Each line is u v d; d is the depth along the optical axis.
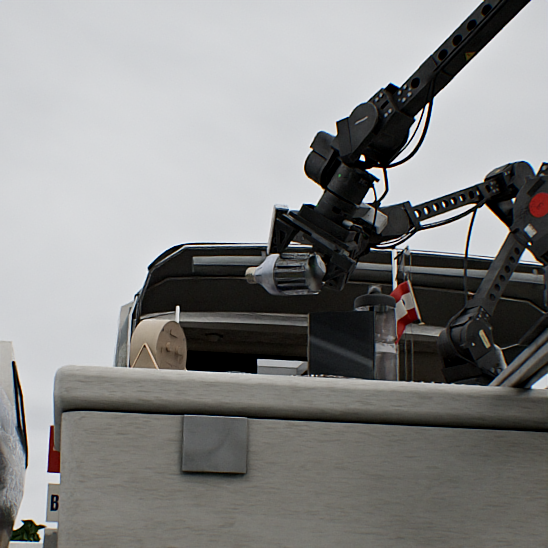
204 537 1.253
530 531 1.311
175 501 1.257
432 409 1.322
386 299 1.764
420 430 1.318
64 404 1.265
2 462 6.368
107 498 1.247
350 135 1.490
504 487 1.318
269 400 1.295
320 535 1.273
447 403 1.326
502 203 2.138
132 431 1.267
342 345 1.684
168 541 1.246
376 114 1.459
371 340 1.680
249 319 7.457
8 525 7.944
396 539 1.285
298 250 5.559
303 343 7.725
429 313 7.026
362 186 1.508
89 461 1.252
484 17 1.347
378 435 1.309
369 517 1.286
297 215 1.531
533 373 1.314
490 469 1.320
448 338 1.920
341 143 1.496
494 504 1.312
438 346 1.950
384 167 1.522
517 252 2.082
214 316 7.397
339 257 1.515
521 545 1.306
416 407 1.319
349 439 1.302
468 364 1.901
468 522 1.302
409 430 1.316
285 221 1.583
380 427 1.311
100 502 1.245
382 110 1.467
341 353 1.681
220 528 1.258
